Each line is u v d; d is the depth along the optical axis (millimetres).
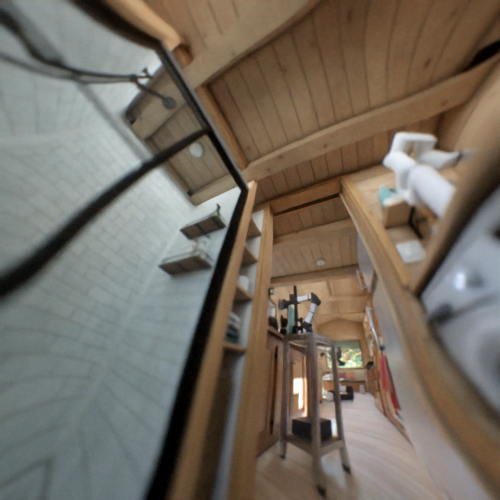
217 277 714
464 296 300
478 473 344
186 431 351
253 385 635
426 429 535
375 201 960
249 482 434
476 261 260
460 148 784
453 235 315
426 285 493
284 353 1256
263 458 750
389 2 604
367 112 935
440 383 357
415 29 639
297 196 1483
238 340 808
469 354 276
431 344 419
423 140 564
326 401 2997
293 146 1124
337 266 2322
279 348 1411
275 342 1407
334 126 1024
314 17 653
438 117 845
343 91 887
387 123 867
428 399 412
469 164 220
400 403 737
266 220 1427
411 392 588
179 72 715
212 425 471
